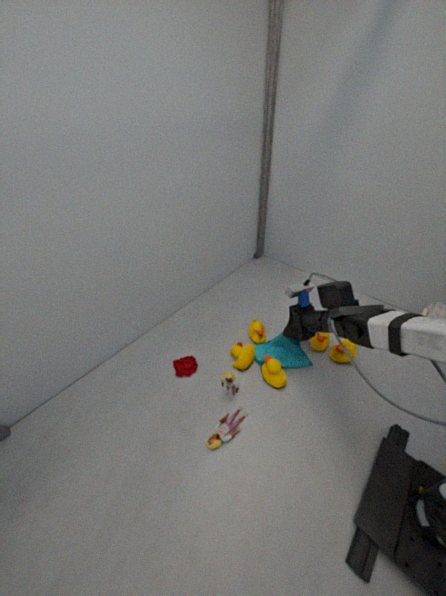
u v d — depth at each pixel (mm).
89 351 676
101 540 421
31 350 547
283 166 838
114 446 541
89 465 515
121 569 391
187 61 509
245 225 982
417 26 465
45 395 633
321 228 864
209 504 447
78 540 423
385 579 361
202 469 492
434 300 721
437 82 485
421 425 524
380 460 452
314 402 583
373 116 587
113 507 455
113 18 390
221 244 917
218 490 463
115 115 456
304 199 849
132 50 429
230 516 432
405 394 580
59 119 398
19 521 450
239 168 792
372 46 523
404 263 724
